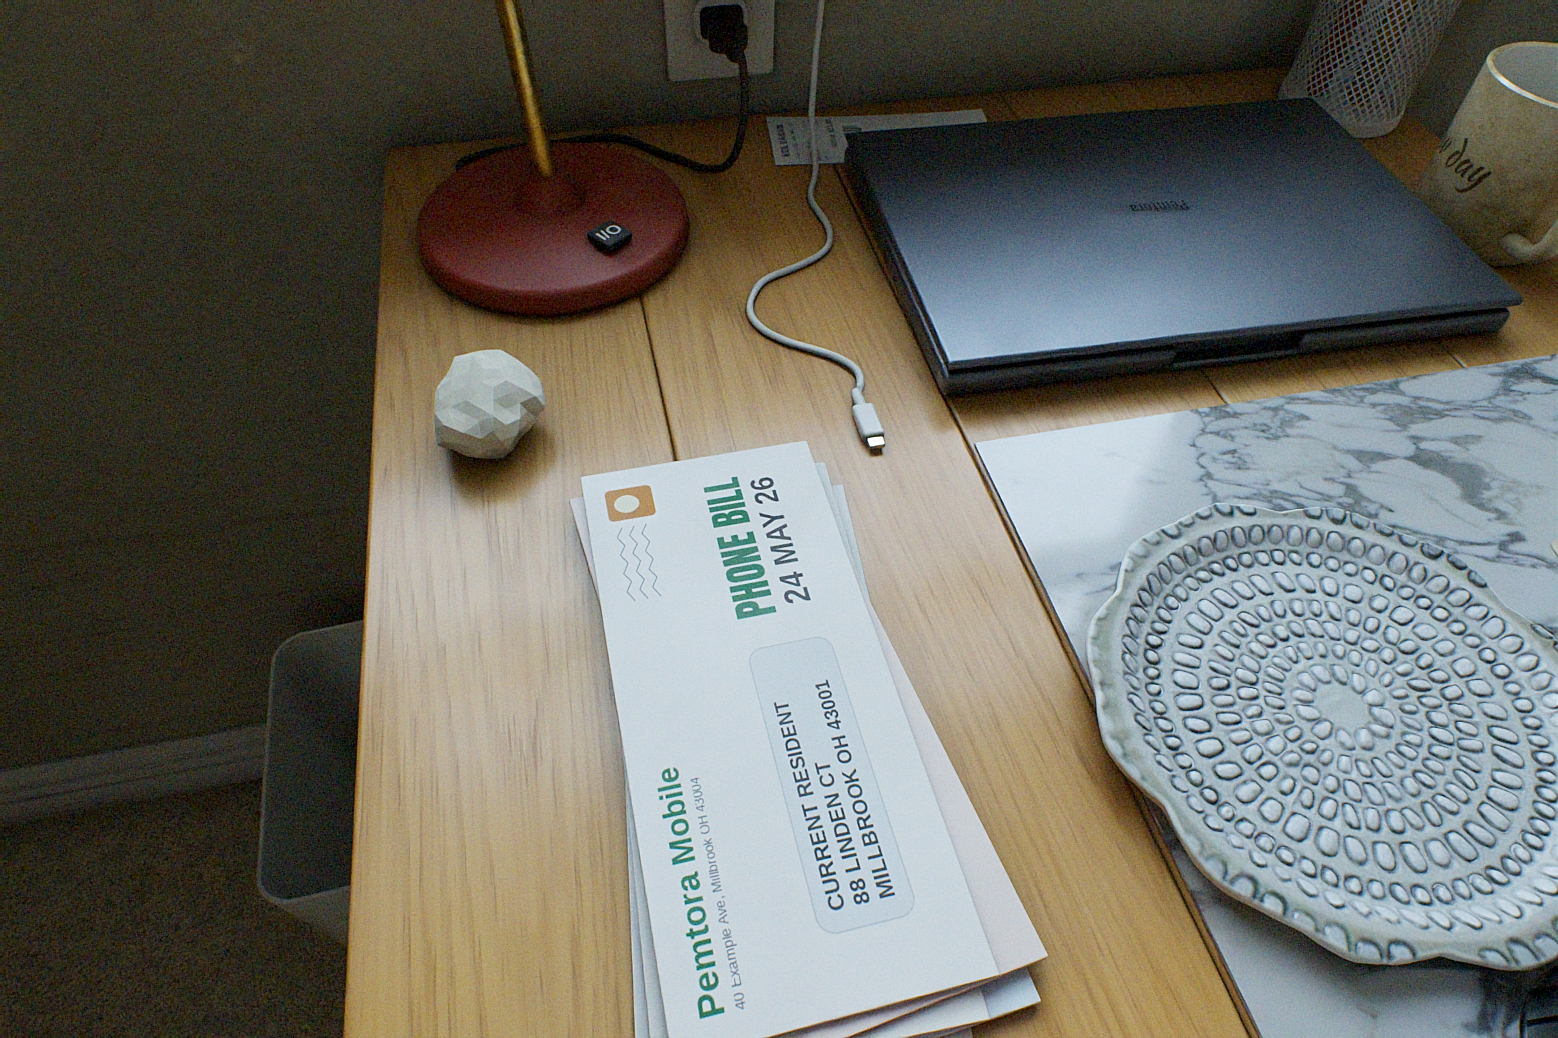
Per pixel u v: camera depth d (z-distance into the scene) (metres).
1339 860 0.341
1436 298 0.518
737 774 0.352
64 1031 0.973
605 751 0.369
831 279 0.556
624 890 0.337
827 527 0.425
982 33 0.666
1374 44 0.662
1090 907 0.337
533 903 0.333
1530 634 0.395
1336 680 0.387
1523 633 0.395
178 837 1.099
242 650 0.985
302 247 0.672
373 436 0.469
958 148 0.600
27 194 0.605
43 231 0.625
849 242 0.579
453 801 0.355
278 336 0.721
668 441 0.472
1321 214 0.565
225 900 1.057
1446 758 0.366
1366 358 0.525
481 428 0.438
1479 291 0.523
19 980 1.001
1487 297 0.520
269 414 0.772
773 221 0.590
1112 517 0.446
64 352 0.692
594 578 0.408
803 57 0.650
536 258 0.529
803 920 0.320
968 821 0.346
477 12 0.584
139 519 0.824
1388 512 0.452
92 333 0.686
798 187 0.614
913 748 0.360
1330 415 0.492
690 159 0.621
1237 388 0.507
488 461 0.461
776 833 0.338
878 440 0.470
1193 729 0.371
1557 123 0.511
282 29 0.568
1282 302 0.512
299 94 0.597
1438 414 0.495
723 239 0.577
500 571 0.421
